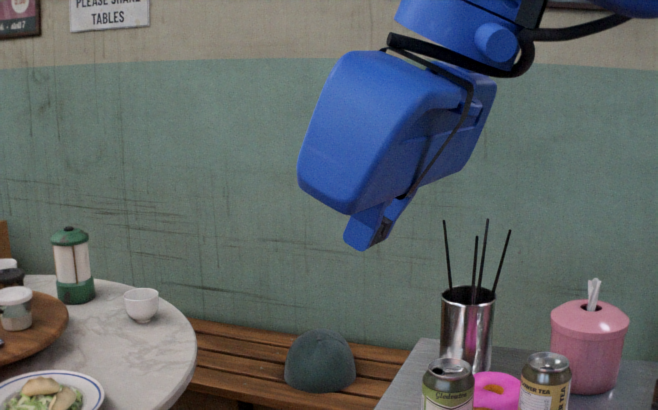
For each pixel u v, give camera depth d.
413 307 1.852
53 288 1.480
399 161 0.382
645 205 1.579
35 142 2.184
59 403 0.945
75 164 2.142
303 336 1.745
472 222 1.743
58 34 2.054
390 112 0.341
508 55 0.370
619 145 1.570
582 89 1.571
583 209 1.636
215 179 1.971
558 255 1.684
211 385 1.694
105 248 2.175
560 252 1.680
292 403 1.619
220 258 2.027
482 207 1.725
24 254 2.321
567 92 1.586
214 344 1.922
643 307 1.634
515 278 1.736
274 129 1.872
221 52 1.873
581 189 1.627
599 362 0.991
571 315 1.012
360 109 0.346
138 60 1.971
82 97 2.073
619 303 1.654
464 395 0.856
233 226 1.986
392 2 1.681
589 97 1.570
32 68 2.122
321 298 1.942
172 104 1.964
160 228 2.078
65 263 1.370
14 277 1.226
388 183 0.385
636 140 1.553
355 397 1.635
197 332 2.017
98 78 2.036
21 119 2.186
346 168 0.351
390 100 0.342
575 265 1.674
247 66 1.856
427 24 0.383
